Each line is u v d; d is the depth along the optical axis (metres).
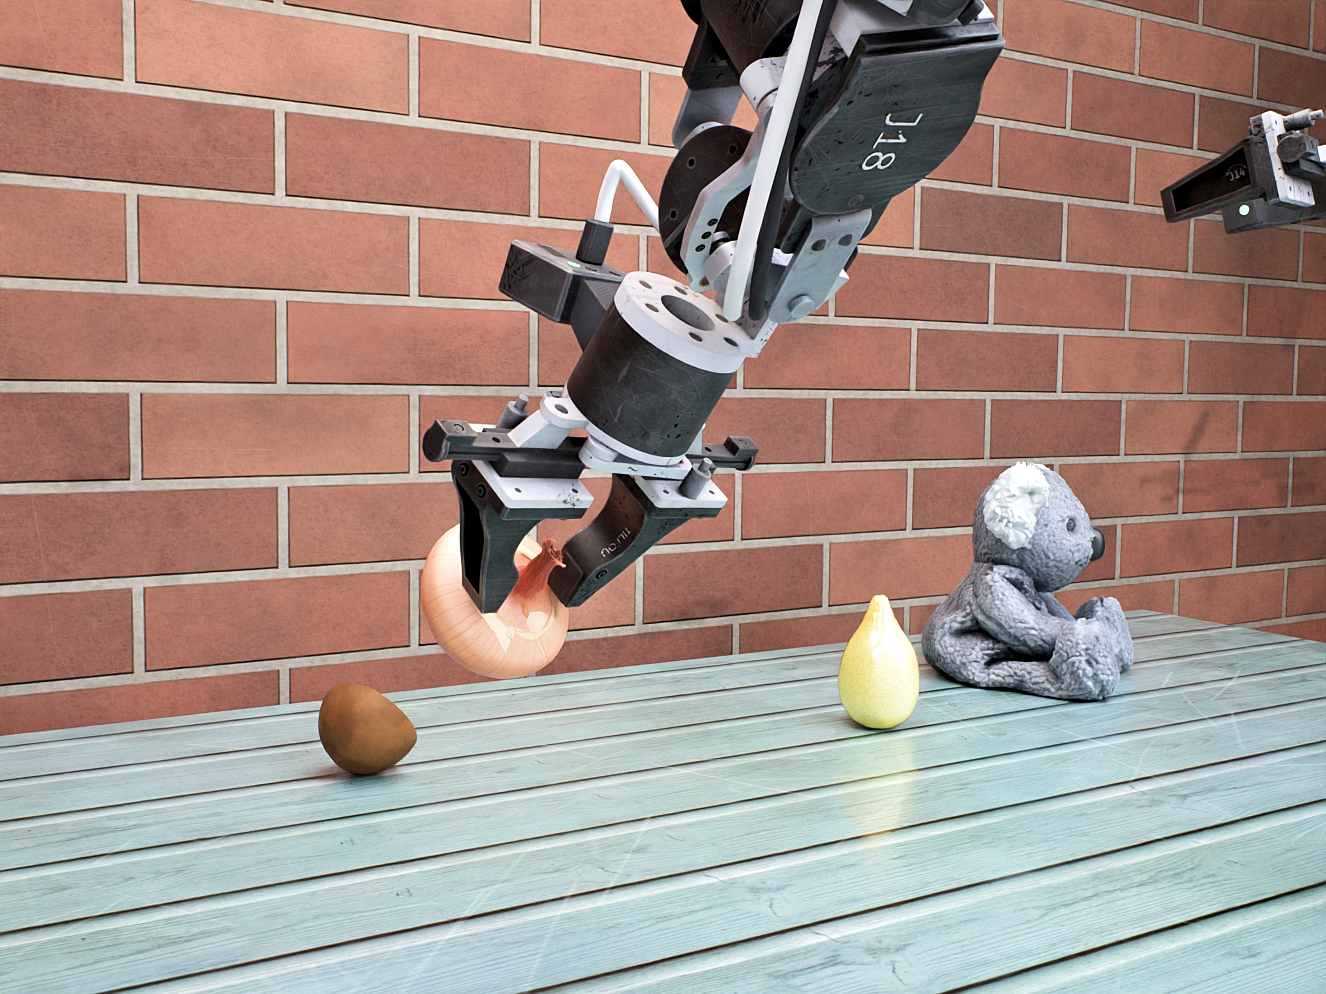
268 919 0.637
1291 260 1.767
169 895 0.665
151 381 1.031
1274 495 1.784
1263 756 0.944
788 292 0.473
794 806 0.818
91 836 0.749
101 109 0.999
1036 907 0.663
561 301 0.540
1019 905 0.666
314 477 1.103
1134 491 1.636
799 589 1.376
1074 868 0.718
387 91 1.113
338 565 1.119
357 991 0.563
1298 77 1.748
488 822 0.781
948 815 0.805
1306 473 1.817
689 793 0.841
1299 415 1.800
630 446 0.518
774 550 1.356
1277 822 0.799
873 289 1.399
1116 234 1.587
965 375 1.476
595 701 1.082
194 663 1.063
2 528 0.984
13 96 0.968
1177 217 0.746
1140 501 1.643
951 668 1.158
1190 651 1.322
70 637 1.014
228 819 0.780
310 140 1.082
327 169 1.091
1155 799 0.841
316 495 1.105
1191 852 0.745
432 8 1.128
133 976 0.574
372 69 1.105
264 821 0.778
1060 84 1.521
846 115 0.396
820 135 0.399
